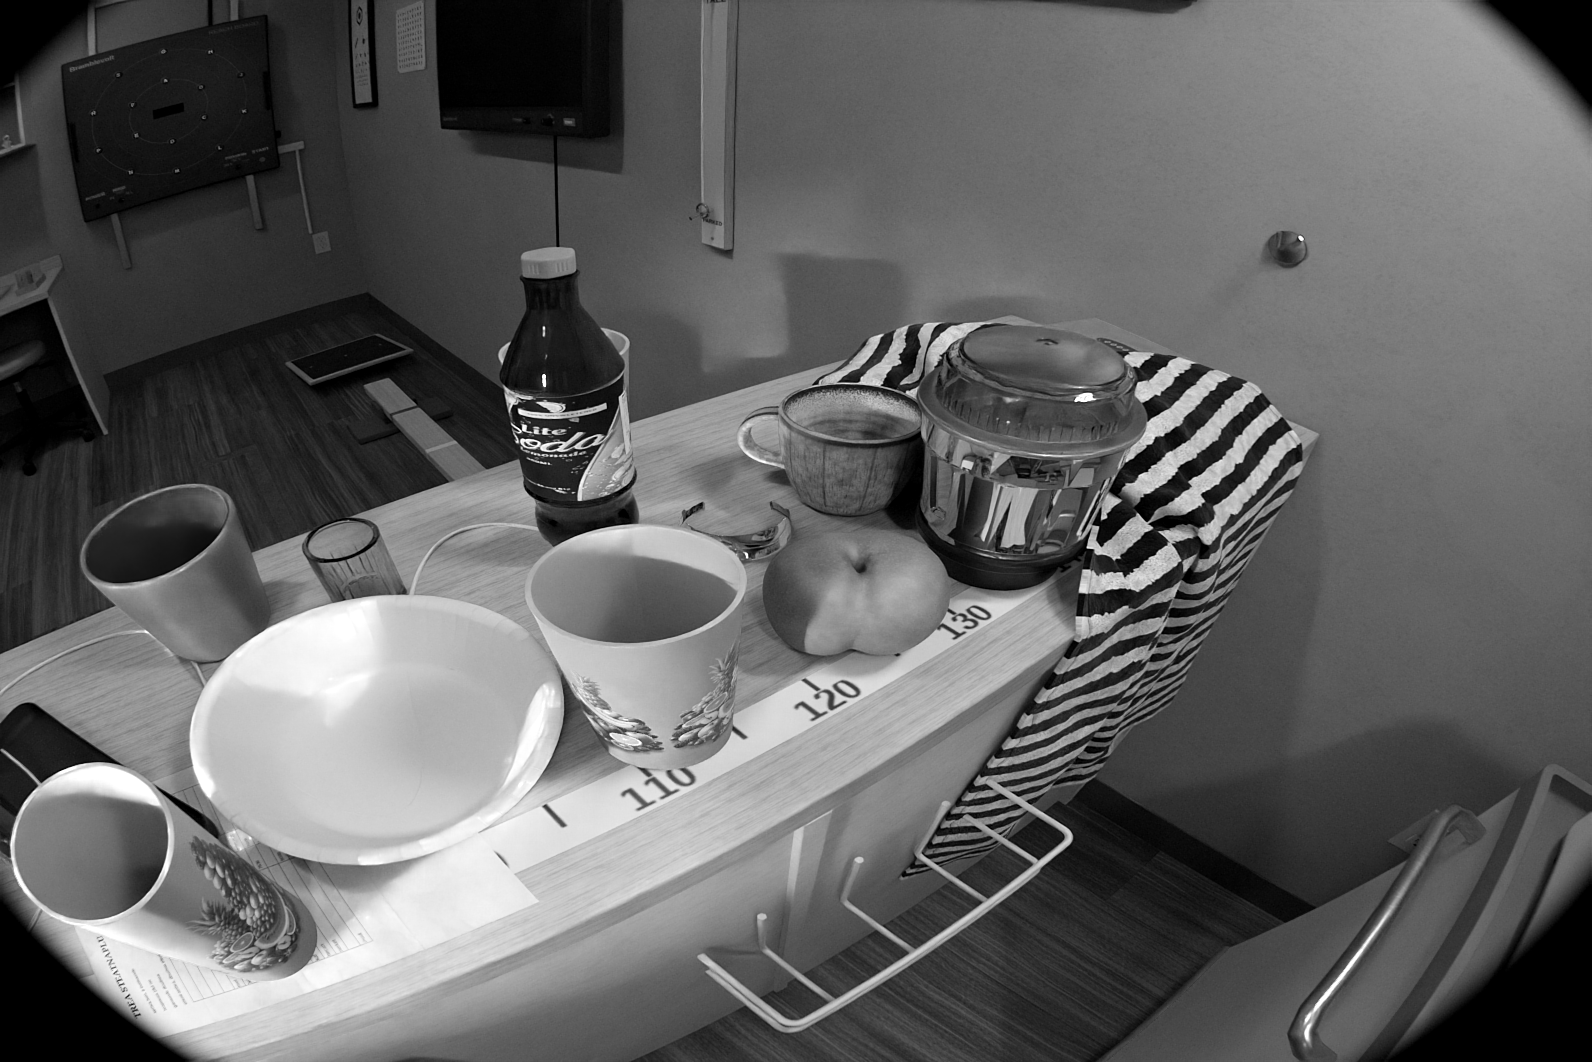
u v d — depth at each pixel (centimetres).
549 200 159.1
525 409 39.8
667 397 161.3
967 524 43.3
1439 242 49.6
